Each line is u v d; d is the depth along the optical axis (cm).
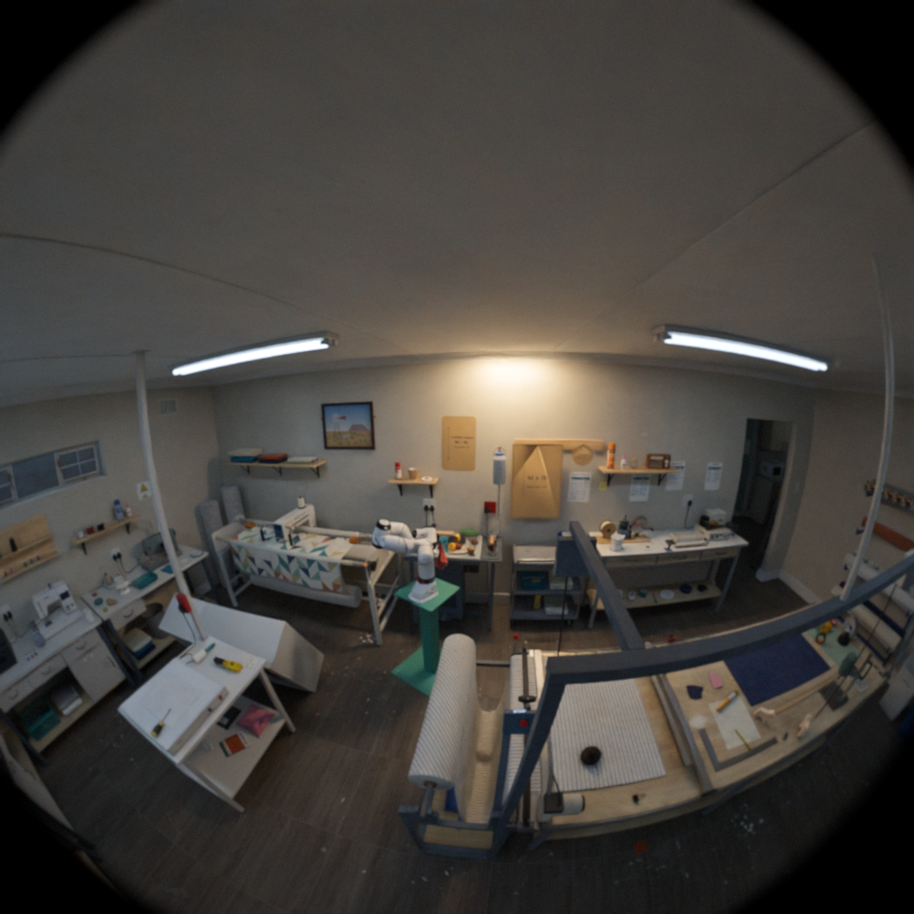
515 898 44.5
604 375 260.3
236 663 132.8
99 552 173.4
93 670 106.8
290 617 288.6
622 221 45.7
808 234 23.5
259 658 144.4
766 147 12.8
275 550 258.3
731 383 235.0
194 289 65.5
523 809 62.0
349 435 311.1
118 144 11.2
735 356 172.6
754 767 42.1
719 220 34.5
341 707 185.9
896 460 86.6
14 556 80.4
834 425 179.0
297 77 14.6
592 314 123.0
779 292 52.4
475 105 22.2
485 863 70.1
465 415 289.0
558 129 24.9
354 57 13.6
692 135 18.2
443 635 275.1
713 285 65.0
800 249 29.2
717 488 257.3
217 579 329.2
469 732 119.5
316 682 202.5
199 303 77.3
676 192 31.7
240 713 144.2
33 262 17.4
